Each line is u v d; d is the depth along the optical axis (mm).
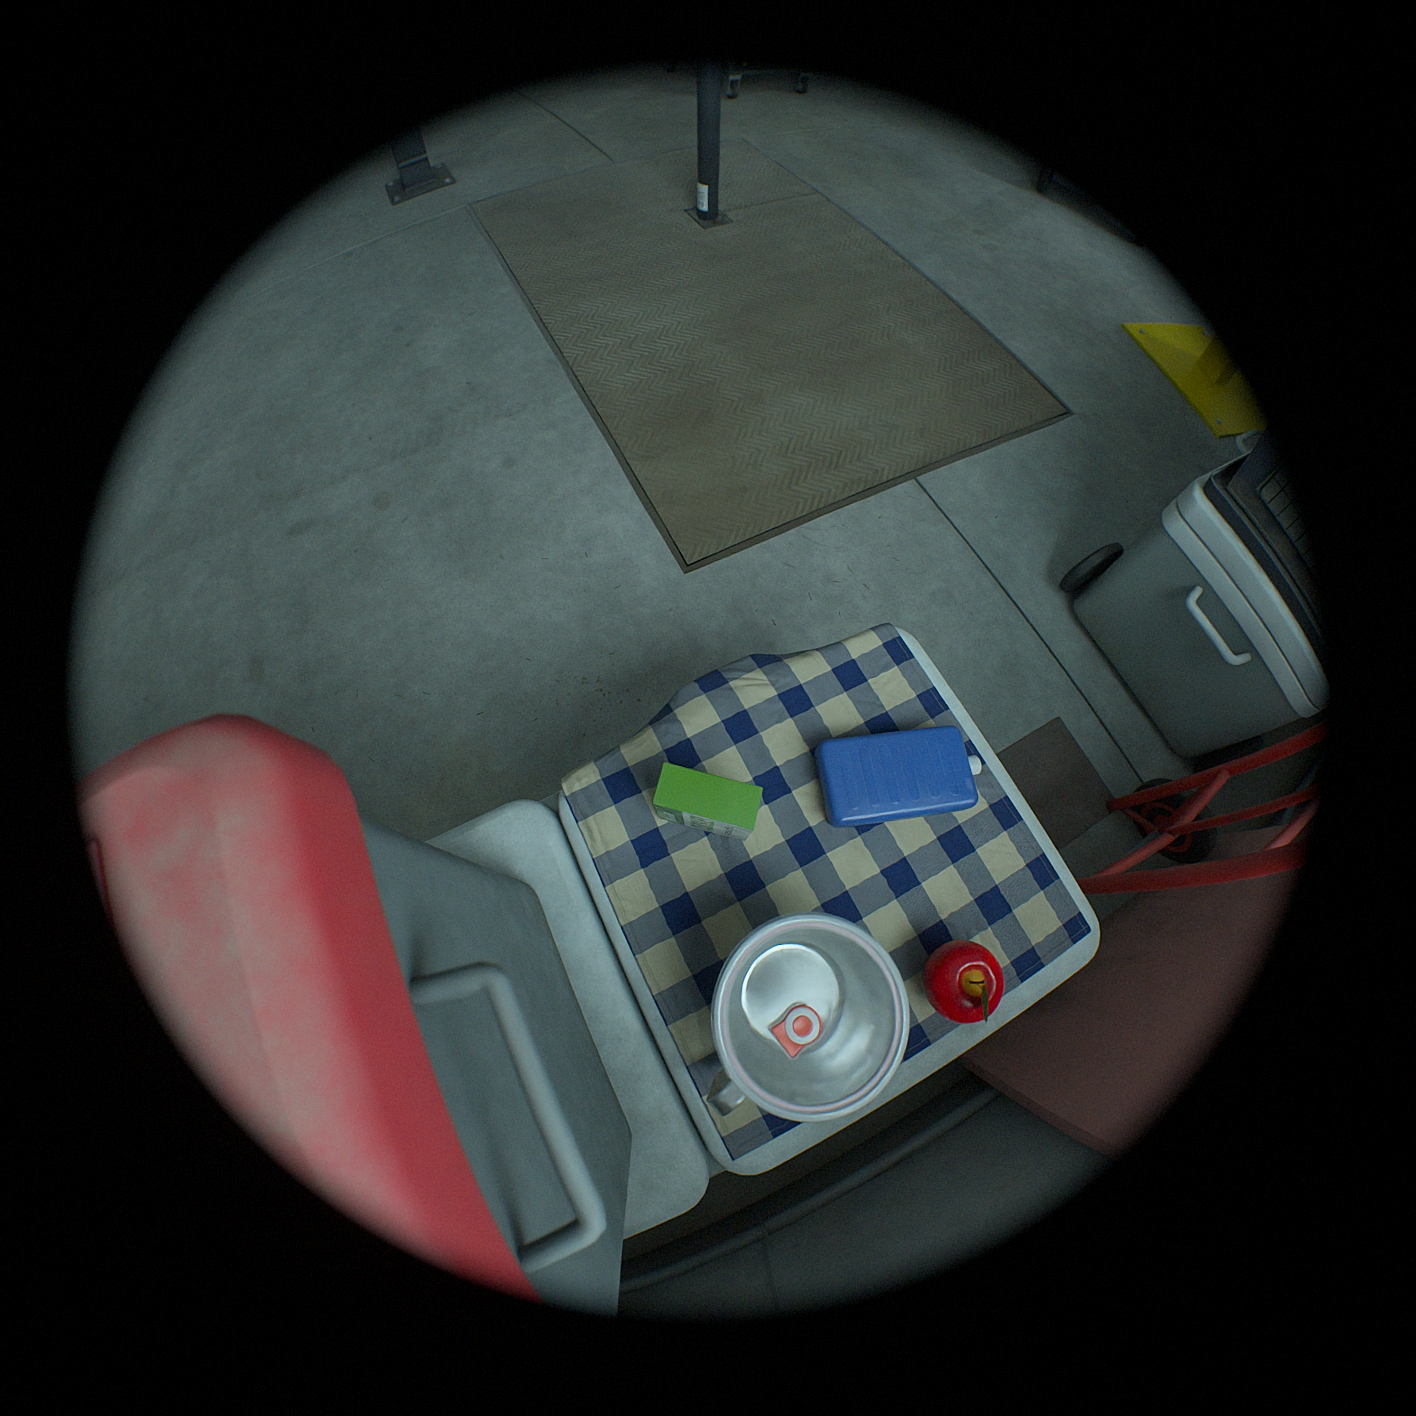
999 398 1385
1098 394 1418
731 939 542
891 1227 583
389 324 1536
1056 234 1764
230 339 1572
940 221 1744
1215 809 996
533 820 586
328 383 1446
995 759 609
